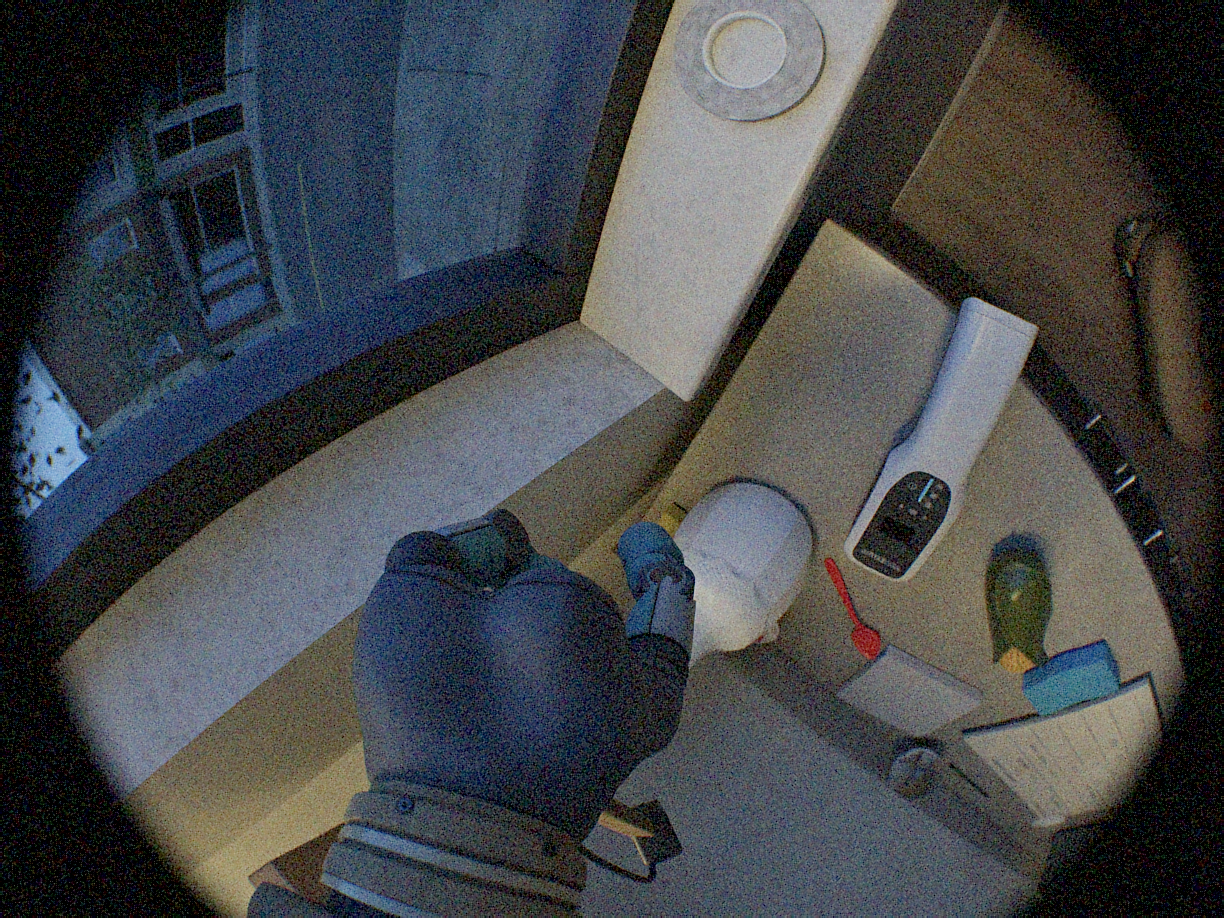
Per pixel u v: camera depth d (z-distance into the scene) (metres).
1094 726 0.171
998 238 0.596
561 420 0.256
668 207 0.216
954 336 0.171
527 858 0.051
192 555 0.134
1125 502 0.214
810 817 0.367
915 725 0.363
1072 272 0.489
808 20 0.099
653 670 0.103
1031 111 0.350
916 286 0.203
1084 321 0.516
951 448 0.189
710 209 0.201
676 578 0.150
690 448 0.419
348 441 0.204
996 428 0.205
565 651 0.081
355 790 0.279
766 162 0.165
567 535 0.390
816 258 0.239
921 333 0.216
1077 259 0.463
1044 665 0.193
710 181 0.190
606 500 0.418
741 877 0.308
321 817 0.243
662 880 0.297
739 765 0.403
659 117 0.182
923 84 0.237
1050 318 0.587
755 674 0.469
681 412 0.407
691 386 0.283
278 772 0.184
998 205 0.553
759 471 0.375
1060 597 0.200
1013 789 0.278
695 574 0.311
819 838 0.348
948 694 0.308
